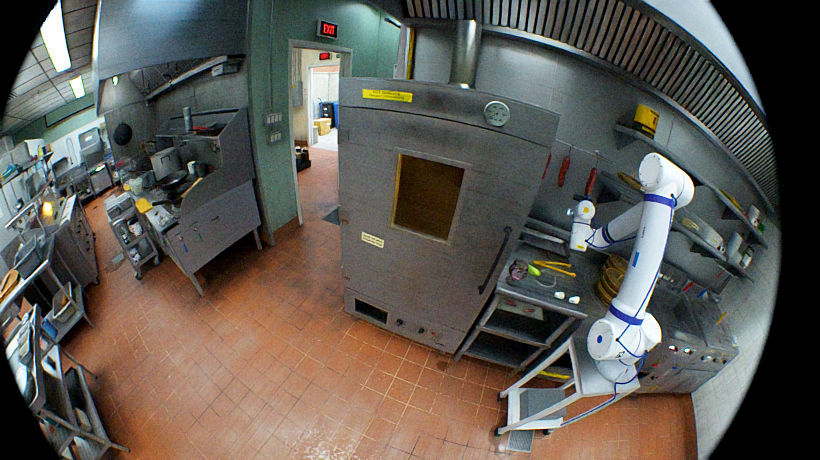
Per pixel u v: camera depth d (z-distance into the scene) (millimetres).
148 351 1116
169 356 1165
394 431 1079
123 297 1418
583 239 887
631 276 483
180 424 784
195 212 1453
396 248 1143
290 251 2381
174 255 1419
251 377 1249
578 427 896
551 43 792
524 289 995
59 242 812
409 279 1213
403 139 852
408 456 938
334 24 1911
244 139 1685
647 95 657
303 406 1158
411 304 1311
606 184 1000
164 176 1866
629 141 804
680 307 728
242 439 870
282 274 2103
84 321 959
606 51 688
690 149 578
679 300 750
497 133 693
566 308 885
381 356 1533
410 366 1475
